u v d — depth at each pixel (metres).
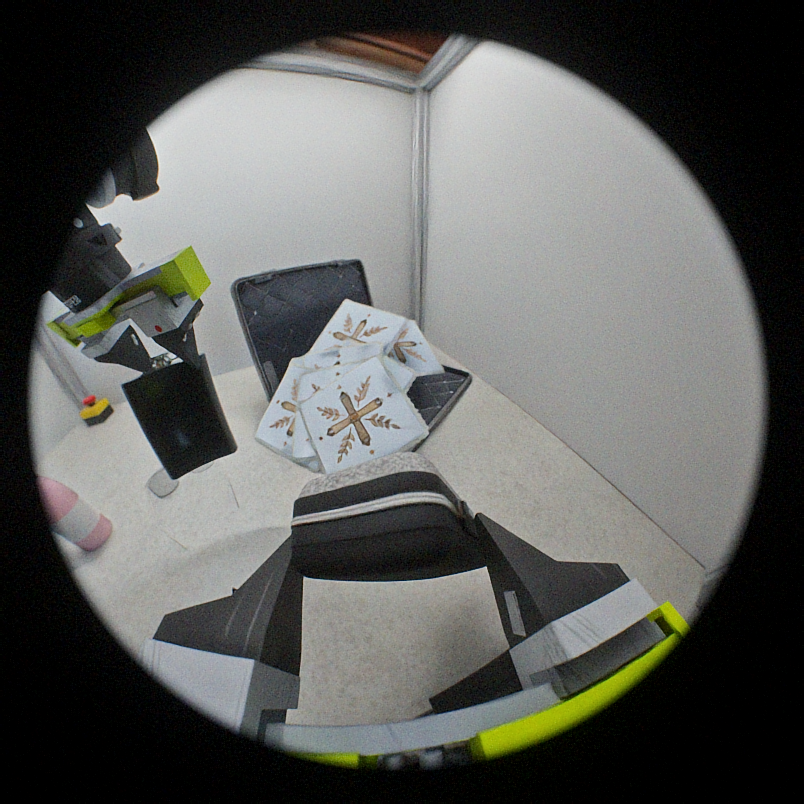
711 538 0.166
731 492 0.149
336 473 0.090
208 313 0.563
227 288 0.556
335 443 0.372
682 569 0.178
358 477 0.083
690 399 0.194
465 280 0.591
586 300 0.315
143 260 0.397
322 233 0.592
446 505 0.076
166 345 0.141
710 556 0.164
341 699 0.127
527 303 0.436
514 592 0.064
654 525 0.243
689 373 0.191
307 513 0.081
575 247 0.298
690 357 0.187
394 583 0.234
